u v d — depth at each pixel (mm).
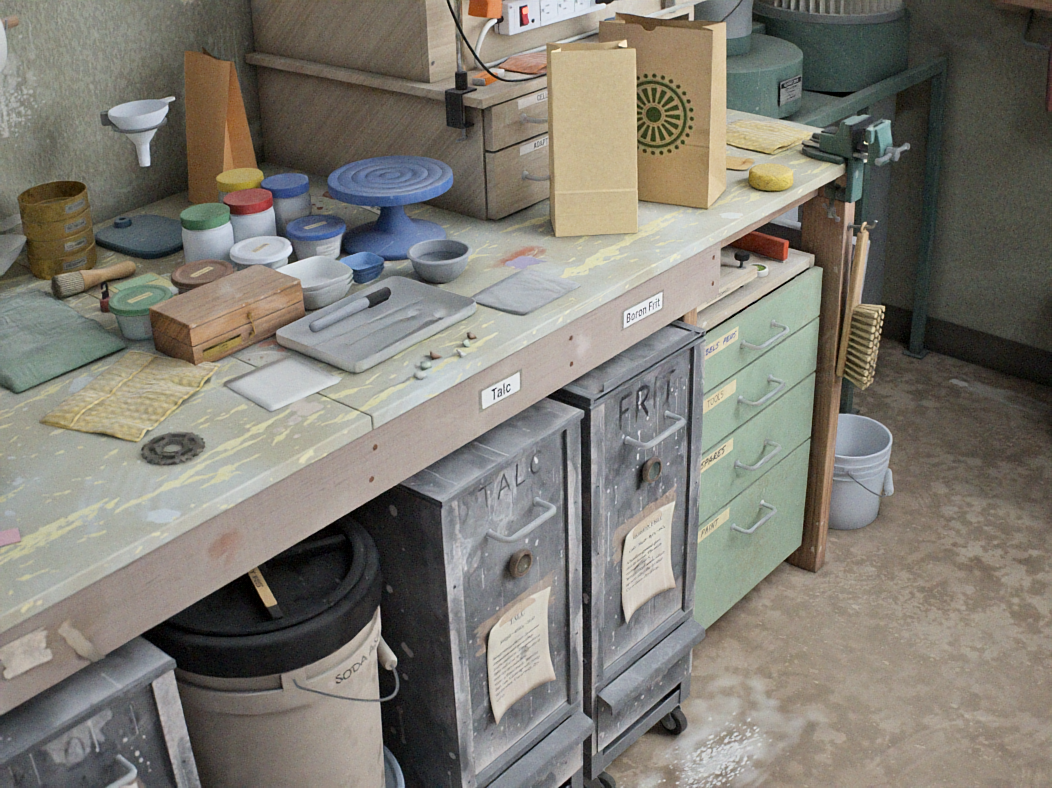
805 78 3124
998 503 2989
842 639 2590
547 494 1852
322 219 1972
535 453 1801
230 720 1546
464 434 1686
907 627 2610
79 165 2082
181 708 1418
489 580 1799
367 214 2116
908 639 2576
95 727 1338
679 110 2043
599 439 1902
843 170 2282
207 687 1526
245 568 1455
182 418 1546
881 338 3761
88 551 1307
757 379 2405
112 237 2042
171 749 1422
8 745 1261
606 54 1897
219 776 1606
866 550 2854
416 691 1858
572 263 1914
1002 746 2283
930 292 3619
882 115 3213
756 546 2598
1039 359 3463
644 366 1940
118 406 1574
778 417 2513
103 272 1895
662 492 2092
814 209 2470
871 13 3076
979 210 3429
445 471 1715
